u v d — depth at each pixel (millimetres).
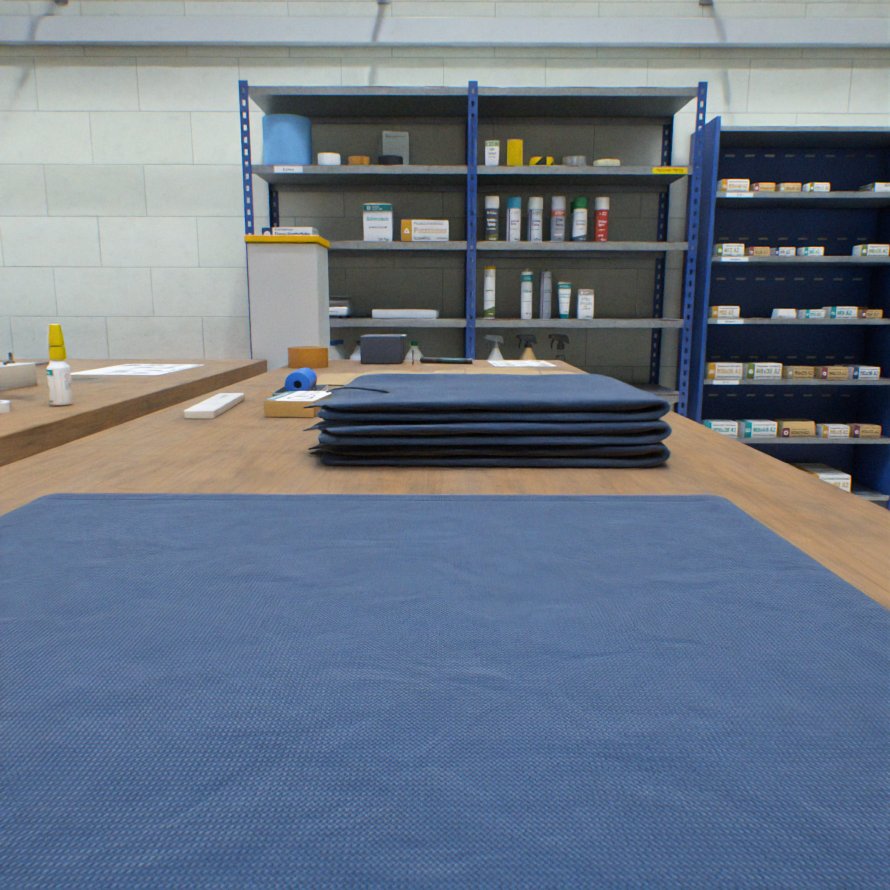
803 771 225
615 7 3474
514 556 420
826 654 302
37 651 302
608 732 246
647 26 3434
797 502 557
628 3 3471
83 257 3686
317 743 239
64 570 396
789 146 3555
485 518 496
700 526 479
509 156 3193
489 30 3437
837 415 3826
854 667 291
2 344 3765
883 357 3605
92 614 339
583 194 3630
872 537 472
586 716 255
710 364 3463
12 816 204
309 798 212
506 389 818
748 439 3504
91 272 3699
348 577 387
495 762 229
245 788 217
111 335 3757
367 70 3525
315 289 2069
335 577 387
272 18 3428
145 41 3448
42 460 701
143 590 368
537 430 665
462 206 3640
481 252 3666
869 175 3607
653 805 210
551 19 3428
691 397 3554
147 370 1701
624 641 313
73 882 181
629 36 3442
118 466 676
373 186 3608
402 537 454
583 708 261
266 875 183
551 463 673
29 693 270
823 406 3817
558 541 447
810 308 3725
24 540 446
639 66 3522
